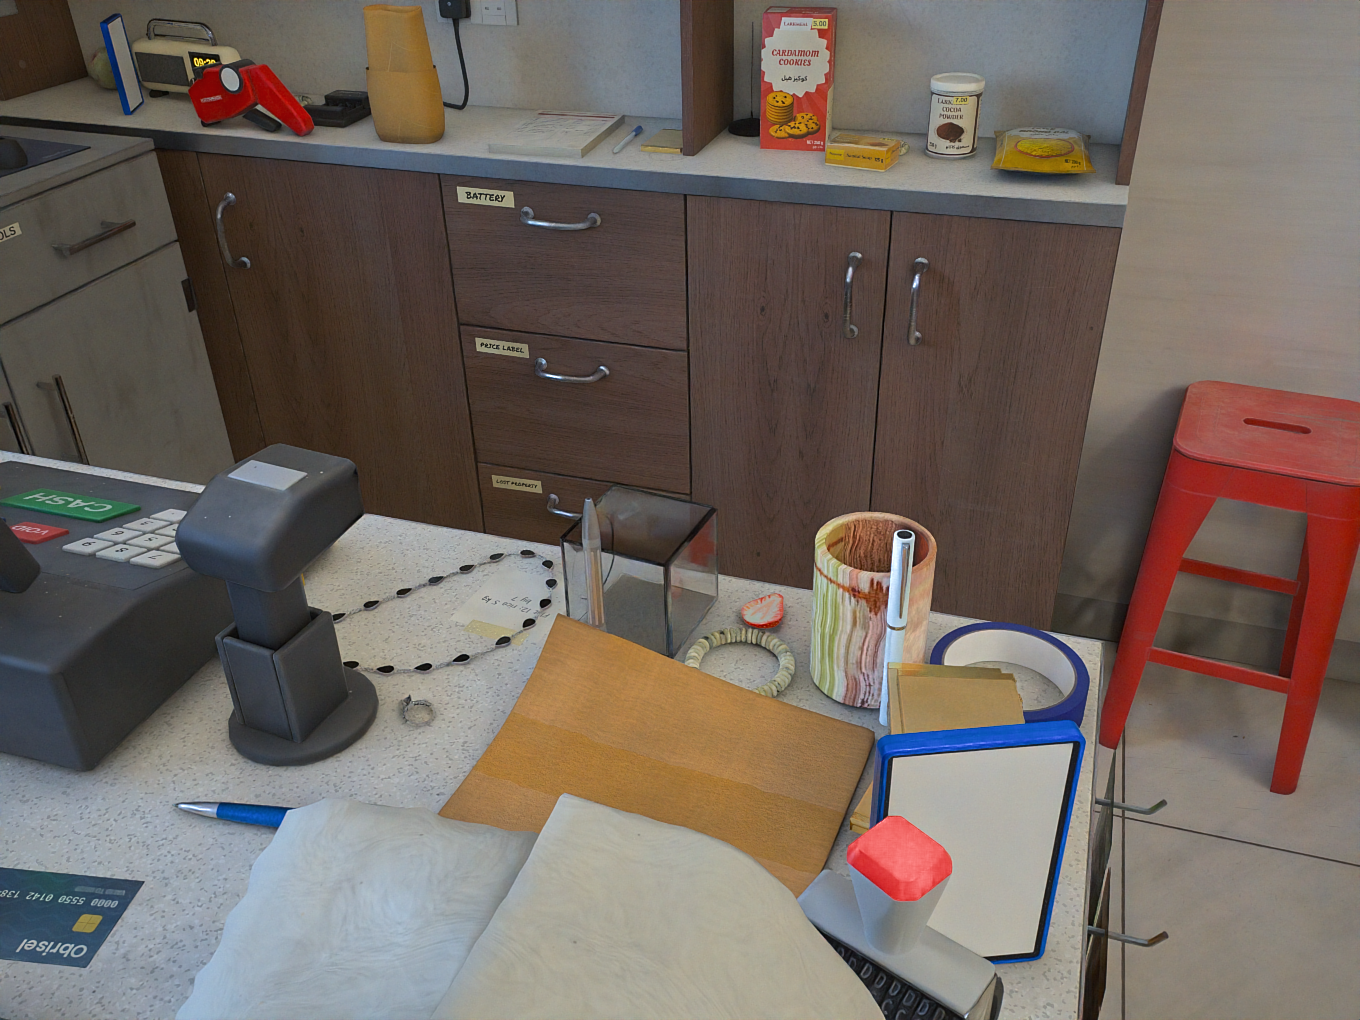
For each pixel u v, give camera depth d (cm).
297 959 34.9
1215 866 179.8
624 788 69.3
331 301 206.3
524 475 212.1
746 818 67.2
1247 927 170.6
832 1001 35.8
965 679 68.3
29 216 174.6
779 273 177.4
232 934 36.8
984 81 172.1
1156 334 194.1
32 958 61.2
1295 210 178.8
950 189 164.2
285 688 69.9
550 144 182.8
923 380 178.6
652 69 197.0
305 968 34.6
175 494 92.7
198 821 68.7
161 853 66.8
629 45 196.2
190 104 213.4
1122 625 222.9
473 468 215.0
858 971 45.4
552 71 202.6
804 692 76.9
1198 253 185.9
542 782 69.8
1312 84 170.1
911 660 73.9
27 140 193.0
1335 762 197.5
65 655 68.2
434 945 33.9
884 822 44.0
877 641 72.2
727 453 196.1
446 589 87.3
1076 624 225.9
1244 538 206.9
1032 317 168.7
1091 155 175.8
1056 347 169.7
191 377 210.9
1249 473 170.8
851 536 75.9
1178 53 173.3
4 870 66.0
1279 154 175.7
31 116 207.2
